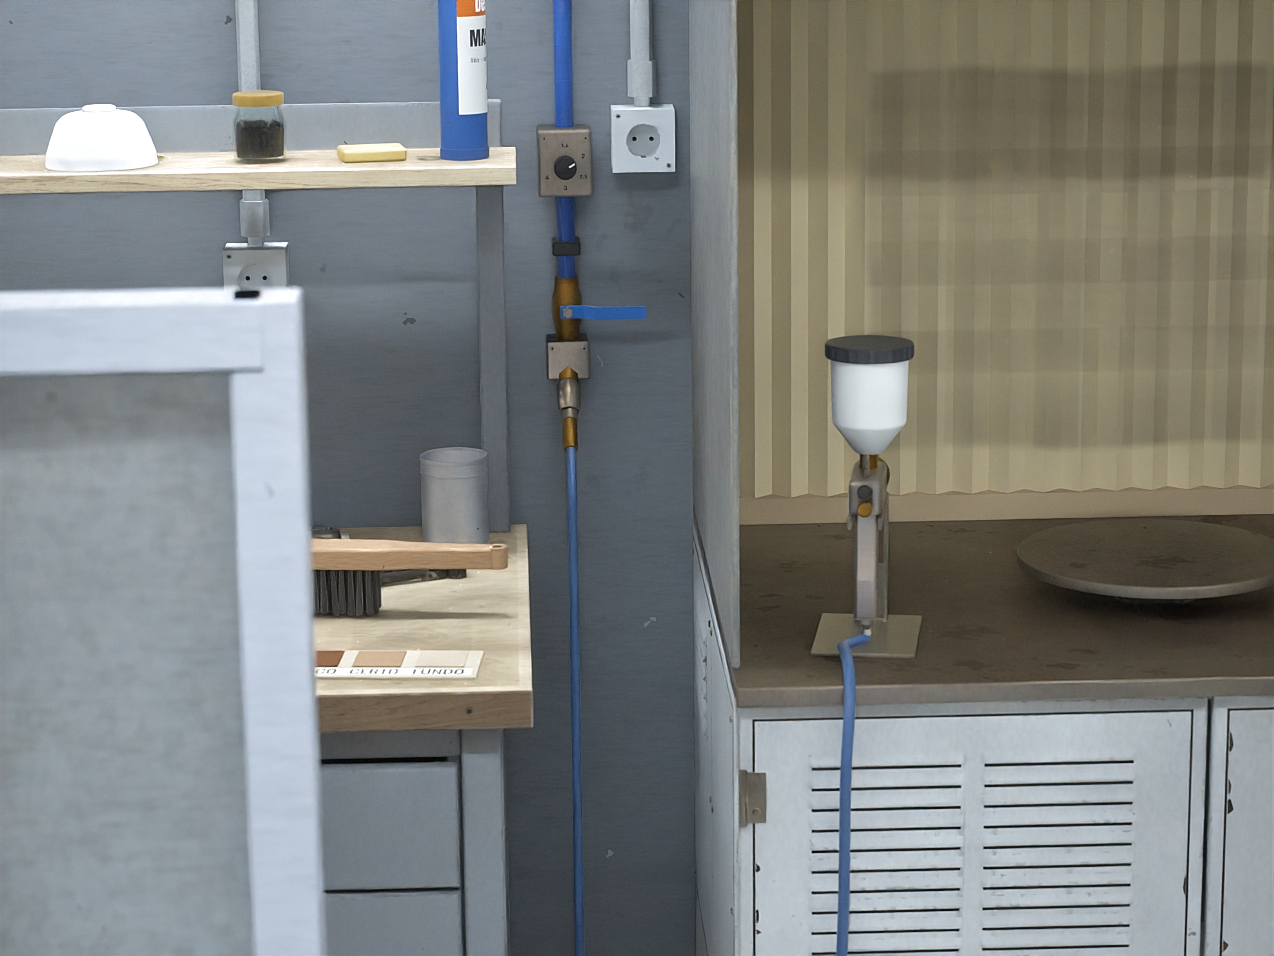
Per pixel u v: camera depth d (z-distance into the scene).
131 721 1.897
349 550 3.334
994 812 3.086
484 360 3.649
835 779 3.071
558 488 3.769
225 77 3.646
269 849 1.900
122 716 1.896
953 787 3.079
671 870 3.881
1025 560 3.302
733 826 3.109
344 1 3.631
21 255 3.683
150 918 1.926
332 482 3.757
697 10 3.436
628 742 3.843
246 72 3.613
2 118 3.568
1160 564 3.278
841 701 3.039
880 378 3.112
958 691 3.041
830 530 3.607
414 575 3.485
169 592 1.880
